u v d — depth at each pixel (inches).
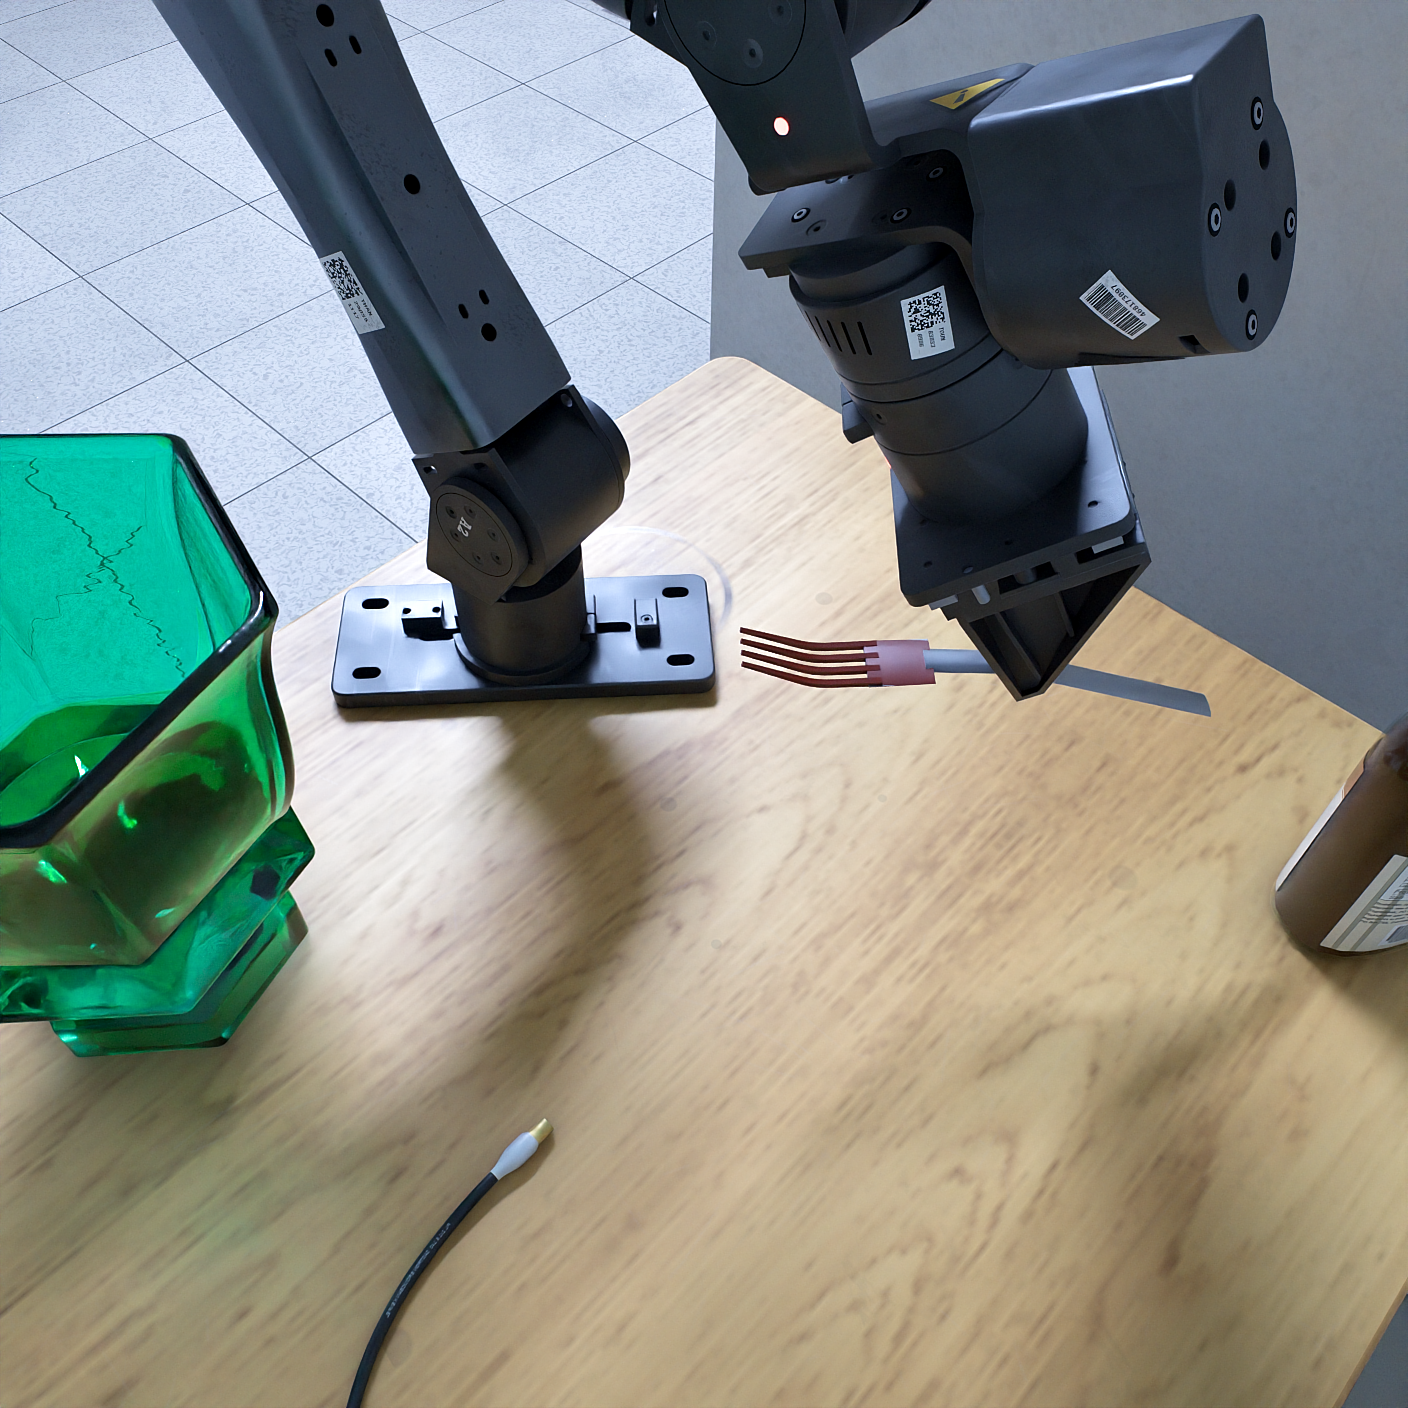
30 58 103.65
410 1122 19.60
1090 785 23.77
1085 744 24.37
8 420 74.99
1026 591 16.58
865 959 21.45
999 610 16.87
